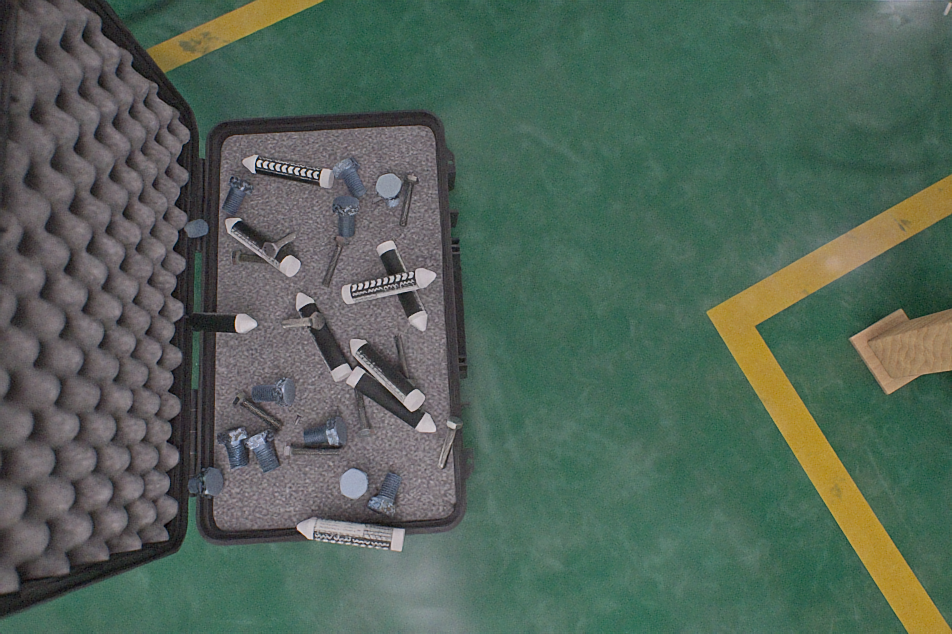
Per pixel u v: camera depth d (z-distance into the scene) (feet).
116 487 1.746
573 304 2.758
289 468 2.180
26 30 1.430
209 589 2.484
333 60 2.993
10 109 1.402
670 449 2.633
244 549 2.518
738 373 2.706
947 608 2.518
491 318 2.739
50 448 1.437
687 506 2.584
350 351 2.271
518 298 2.760
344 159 2.323
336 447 2.198
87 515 1.550
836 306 2.778
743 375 2.705
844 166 2.923
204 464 2.141
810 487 2.609
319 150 2.436
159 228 2.090
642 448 2.632
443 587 2.502
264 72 2.974
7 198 1.390
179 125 2.272
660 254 2.815
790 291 2.787
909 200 2.890
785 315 2.765
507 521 2.560
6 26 1.363
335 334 2.284
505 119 2.942
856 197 2.891
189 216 2.274
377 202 2.394
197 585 2.486
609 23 3.063
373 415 2.225
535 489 2.589
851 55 3.049
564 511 2.572
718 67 3.022
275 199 2.390
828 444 2.647
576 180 2.883
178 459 2.047
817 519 2.582
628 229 2.837
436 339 2.286
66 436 1.484
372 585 2.498
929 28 3.087
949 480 2.625
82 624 2.448
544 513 2.569
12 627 2.442
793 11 3.096
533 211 2.847
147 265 1.920
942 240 2.853
